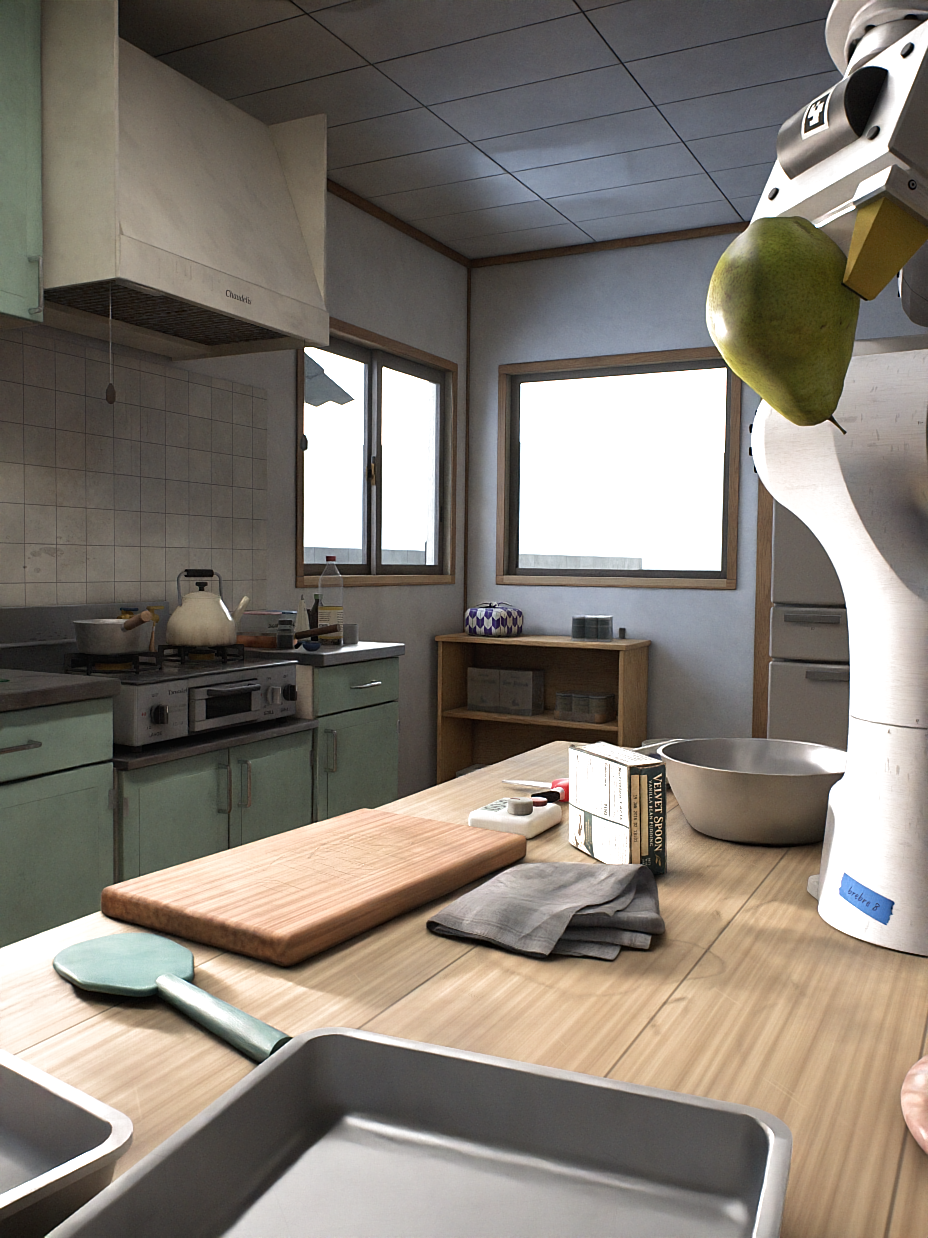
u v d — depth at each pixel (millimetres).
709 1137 398
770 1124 388
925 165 435
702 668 4513
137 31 2839
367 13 2732
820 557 3543
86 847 2280
